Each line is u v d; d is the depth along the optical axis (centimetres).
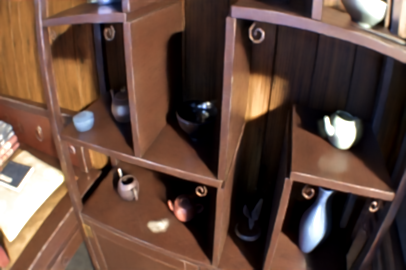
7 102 117.6
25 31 103.6
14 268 68.9
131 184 90.8
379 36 39.4
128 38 51.5
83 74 102.1
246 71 68.1
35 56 107.8
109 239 87.4
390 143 72.2
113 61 94.5
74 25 93.2
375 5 39.5
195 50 82.9
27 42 106.1
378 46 35.9
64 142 75.6
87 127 73.2
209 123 67.5
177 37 75.1
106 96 91.5
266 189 96.7
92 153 120.8
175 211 86.1
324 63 71.0
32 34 102.7
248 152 92.5
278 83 78.5
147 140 66.9
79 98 108.5
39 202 92.7
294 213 89.8
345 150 58.1
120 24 86.9
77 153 109.6
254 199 95.4
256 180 96.5
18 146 126.1
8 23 105.8
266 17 41.3
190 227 85.2
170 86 76.1
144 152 66.2
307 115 70.8
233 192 81.0
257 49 76.3
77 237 102.6
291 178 52.9
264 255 74.3
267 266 67.1
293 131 64.1
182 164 63.4
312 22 39.0
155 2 58.5
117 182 100.3
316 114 71.5
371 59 64.6
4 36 111.1
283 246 79.1
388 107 68.0
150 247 80.0
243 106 72.3
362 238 80.2
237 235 82.7
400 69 61.4
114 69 95.9
